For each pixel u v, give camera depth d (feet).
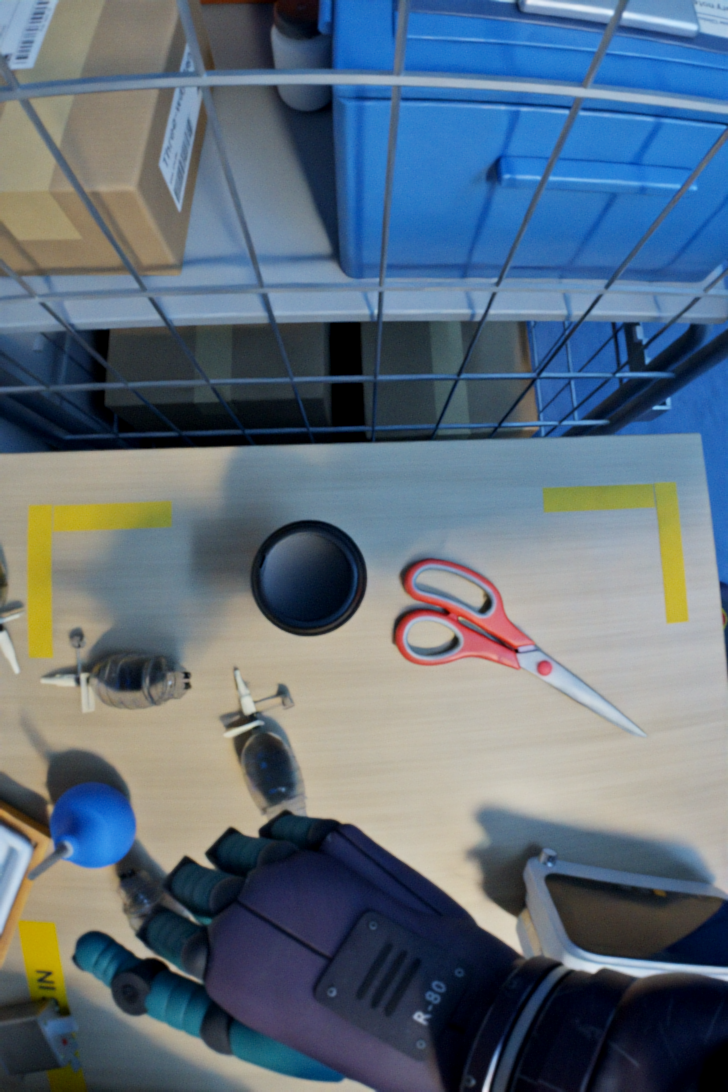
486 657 1.518
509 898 1.425
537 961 0.583
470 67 1.008
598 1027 0.478
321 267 1.635
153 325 1.575
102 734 1.364
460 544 1.602
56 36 1.242
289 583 1.188
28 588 1.405
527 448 1.684
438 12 1.012
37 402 2.143
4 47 1.216
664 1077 0.442
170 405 2.745
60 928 1.233
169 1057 1.196
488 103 1.051
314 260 1.636
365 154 1.146
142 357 2.735
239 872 0.717
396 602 1.547
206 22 1.755
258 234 1.628
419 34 0.999
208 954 0.581
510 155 1.184
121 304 1.530
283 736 1.435
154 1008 0.576
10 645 1.345
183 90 1.423
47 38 1.237
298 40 1.474
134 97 1.237
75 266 1.473
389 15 1.010
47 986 1.186
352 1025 0.532
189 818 1.354
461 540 1.605
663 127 1.120
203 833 1.352
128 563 1.463
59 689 1.368
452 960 0.590
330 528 1.241
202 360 2.775
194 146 1.577
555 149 0.971
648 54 1.069
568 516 1.661
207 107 0.808
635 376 2.135
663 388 2.256
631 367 2.681
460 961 0.591
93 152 1.195
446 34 1.008
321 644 1.497
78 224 1.296
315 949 0.583
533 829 1.473
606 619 1.618
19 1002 1.161
